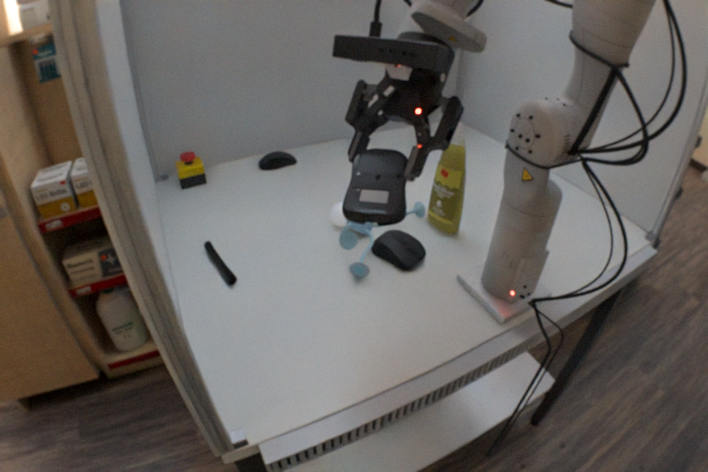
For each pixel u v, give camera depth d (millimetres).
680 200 2768
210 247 771
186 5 837
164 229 851
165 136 995
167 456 1254
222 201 944
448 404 1204
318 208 915
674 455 1129
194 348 591
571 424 1328
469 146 1214
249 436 477
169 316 306
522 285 623
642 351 1575
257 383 545
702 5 534
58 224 1095
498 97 1195
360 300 680
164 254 683
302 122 1158
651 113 749
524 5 976
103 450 1239
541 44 977
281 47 1005
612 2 330
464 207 920
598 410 1361
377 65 1159
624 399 1383
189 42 892
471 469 1227
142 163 678
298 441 477
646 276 2004
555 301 667
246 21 925
